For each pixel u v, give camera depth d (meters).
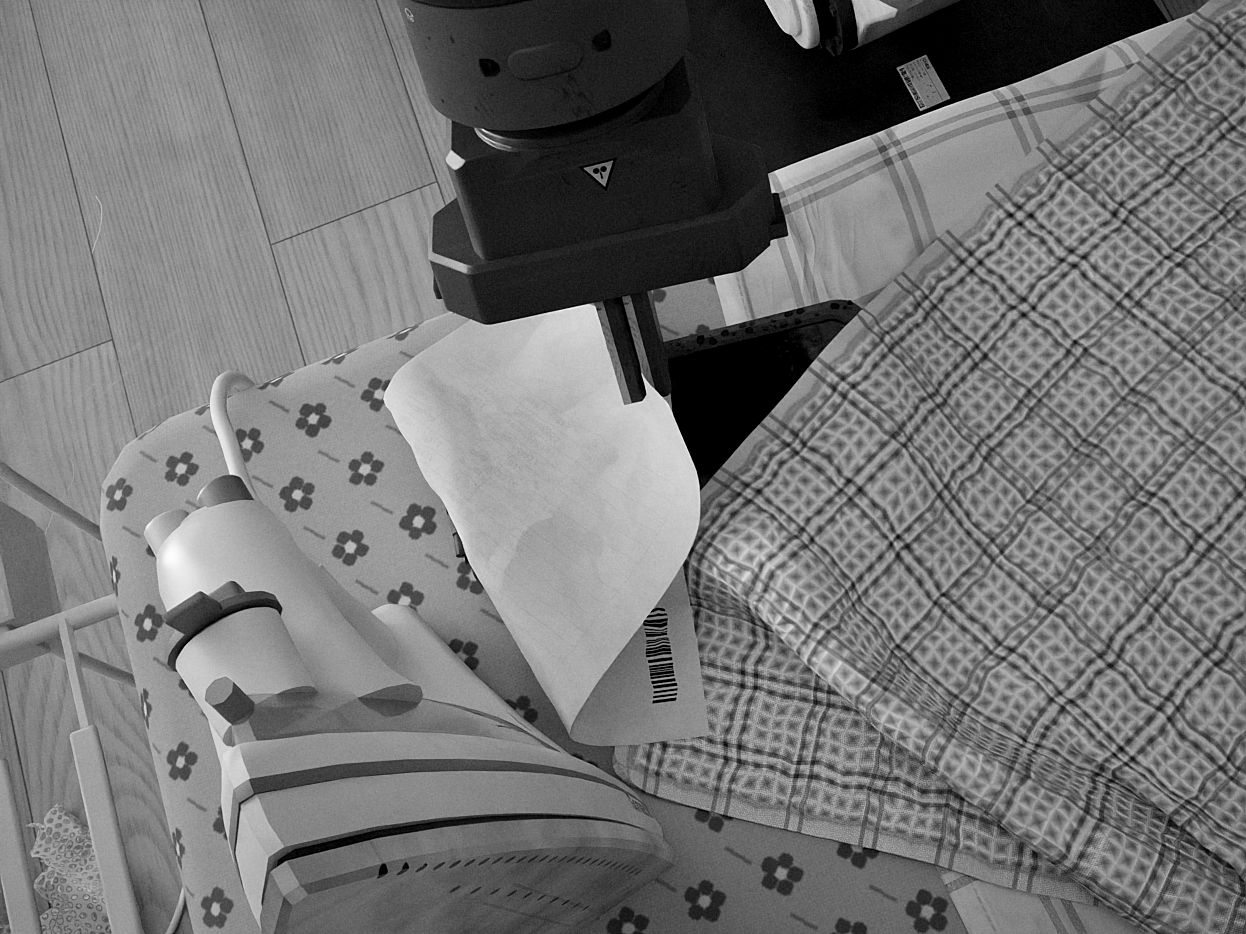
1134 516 0.627
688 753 0.626
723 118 1.530
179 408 1.716
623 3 0.489
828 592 0.607
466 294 0.569
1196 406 0.637
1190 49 0.681
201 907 0.641
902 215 0.678
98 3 1.895
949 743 0.581
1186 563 0.619
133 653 0.681
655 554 0.624
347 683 0.449
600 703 0.634
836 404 0.634
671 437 0.614
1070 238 0.666
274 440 0.697
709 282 0.689
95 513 1.694
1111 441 0.637
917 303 0.658
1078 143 0.676
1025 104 0.686
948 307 0.661
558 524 0.634
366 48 1.819
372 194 1.760
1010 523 0.633
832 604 0.605
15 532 0.739
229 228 1.775
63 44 1.885
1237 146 0.667
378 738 0.414
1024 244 0.668
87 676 1.639
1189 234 0.659
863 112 1.510
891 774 0.611
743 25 1.558
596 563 0.627
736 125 1.526
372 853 0.369
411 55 1.807
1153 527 0.625
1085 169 0.673
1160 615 0.614
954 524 0.629
